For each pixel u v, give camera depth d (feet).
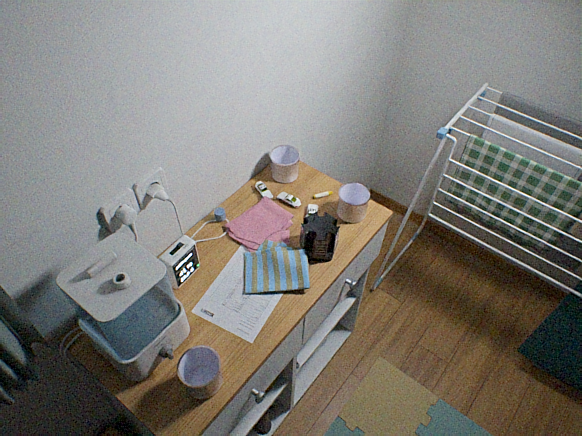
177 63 3.137
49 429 4.060
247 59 3.694
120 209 3.312
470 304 6.789
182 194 3.891
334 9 4.333
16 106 2.421
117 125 2.995
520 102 4.949
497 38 5.206
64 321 3.521
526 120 5.016
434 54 5.784
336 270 3.958
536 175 4.390
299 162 4.780
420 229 7.522
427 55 5.850
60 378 3.827
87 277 2.874
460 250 7.397
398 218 7.789
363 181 7.500
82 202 3.082
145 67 2.944
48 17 2.329
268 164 4.754
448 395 5.956
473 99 4.965
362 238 4.178
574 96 5.074
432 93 6.128
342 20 4.541
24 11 2.229
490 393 5.984
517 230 4.885
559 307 5.100
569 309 5.028
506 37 5.142
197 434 3.119
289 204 4.379
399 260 7.253
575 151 4.465
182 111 3.402
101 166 3.058
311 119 5.043
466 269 7.174
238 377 3.365
